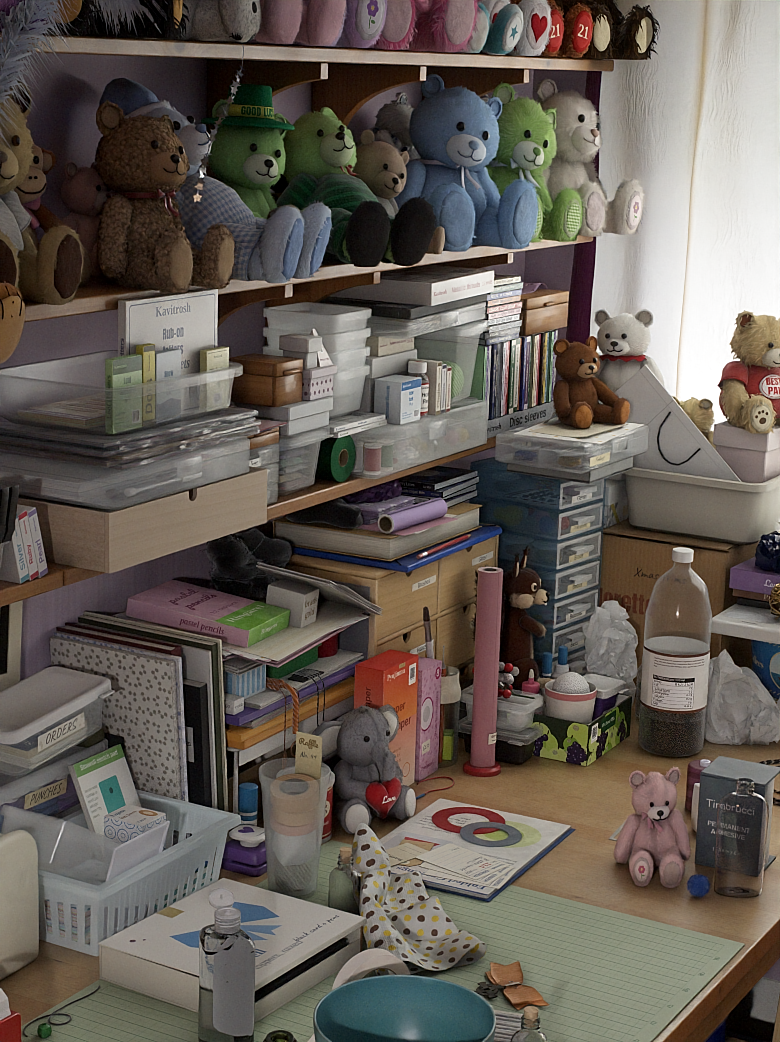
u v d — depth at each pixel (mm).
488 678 2992
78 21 2117
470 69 3303
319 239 2546
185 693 2624
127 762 2659
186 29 2408
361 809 2759
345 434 2845
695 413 3430
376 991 2064
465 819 2823
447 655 3154
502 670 3074
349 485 2888
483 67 3077
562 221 3225
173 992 2250
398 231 2745
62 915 2401
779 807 2928
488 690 2996
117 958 2289
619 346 3456
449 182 3072
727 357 3480
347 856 2447
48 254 2189
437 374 3026
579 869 2677
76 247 2213
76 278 2221
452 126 3035
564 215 3224
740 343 3328
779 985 3790
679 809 2908
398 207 3063
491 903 2552
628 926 2496
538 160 3232
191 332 2466
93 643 2644
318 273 2735
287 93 3005
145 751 2637
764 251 3455
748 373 3338
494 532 3165
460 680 3207
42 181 2352
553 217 3232
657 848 2663
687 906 2569
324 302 3005
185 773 2628
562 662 3219
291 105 3019
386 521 2962
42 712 2483
